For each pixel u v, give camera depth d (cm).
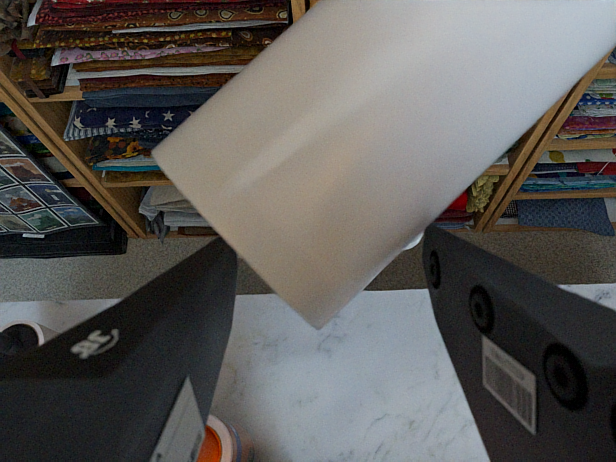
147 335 6.5
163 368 7.0
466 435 43.1
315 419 44.6
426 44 7.7
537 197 113.8
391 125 7.7
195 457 8.3
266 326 48.8
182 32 71.1
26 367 5.8
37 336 39.4
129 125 89.7
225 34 71.2
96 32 71.5
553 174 108.6
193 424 8.2
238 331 48.7
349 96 7.6
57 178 110.6
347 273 8.3
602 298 47.6
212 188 7.5
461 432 43.2
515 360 7.0
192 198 7.5
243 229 7.4
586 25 8.5
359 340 47.5
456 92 7.9
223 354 9.8
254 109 7.9
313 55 8.0
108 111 88.2
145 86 79.2
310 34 8.3
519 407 7.0
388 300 49.0
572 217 124.0
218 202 7.5
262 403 45.5
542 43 8.2
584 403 5.6
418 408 44.3
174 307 7.3
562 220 124.2
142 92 79.6
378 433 43.7
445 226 128.9
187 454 8.0
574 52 8.6
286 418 44.8
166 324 7.1
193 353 8.1
